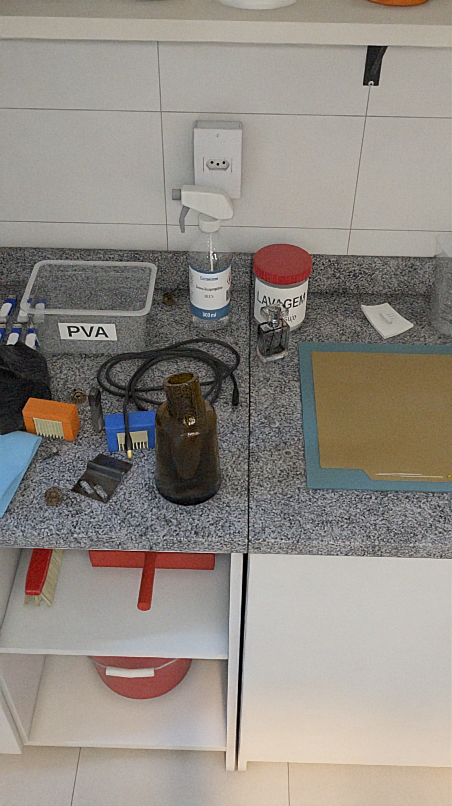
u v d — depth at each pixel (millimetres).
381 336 1320
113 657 1474
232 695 1412
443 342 1310
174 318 1350
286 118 1212
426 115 1203
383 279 1387
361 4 969
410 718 1414
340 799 1609
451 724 1427
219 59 1153
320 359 1266
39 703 1629
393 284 1394
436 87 1173
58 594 1416
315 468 1094
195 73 1168
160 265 1378
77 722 1600
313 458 1108
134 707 1625
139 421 1096
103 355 1275
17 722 1512
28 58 1158
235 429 1154
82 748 1678
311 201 1309
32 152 1261
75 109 1210
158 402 1186
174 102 1199
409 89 1176
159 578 1444
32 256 1372
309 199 1307
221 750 1578
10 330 1320
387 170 1267
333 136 1230
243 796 1611
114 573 1451
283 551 1021
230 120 1216
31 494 1058
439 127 1216
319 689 1346
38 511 1037
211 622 1378
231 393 1211
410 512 1043
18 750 1555
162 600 1410
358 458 1107
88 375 1238
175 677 1614
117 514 1035
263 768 1652
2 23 926
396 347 1293
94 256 1369
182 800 1604
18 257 1374
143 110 1208
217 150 1215
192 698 1641
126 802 1599
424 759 1536
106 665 1526
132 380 1218
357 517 1036
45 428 1126
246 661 1285
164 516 1033
